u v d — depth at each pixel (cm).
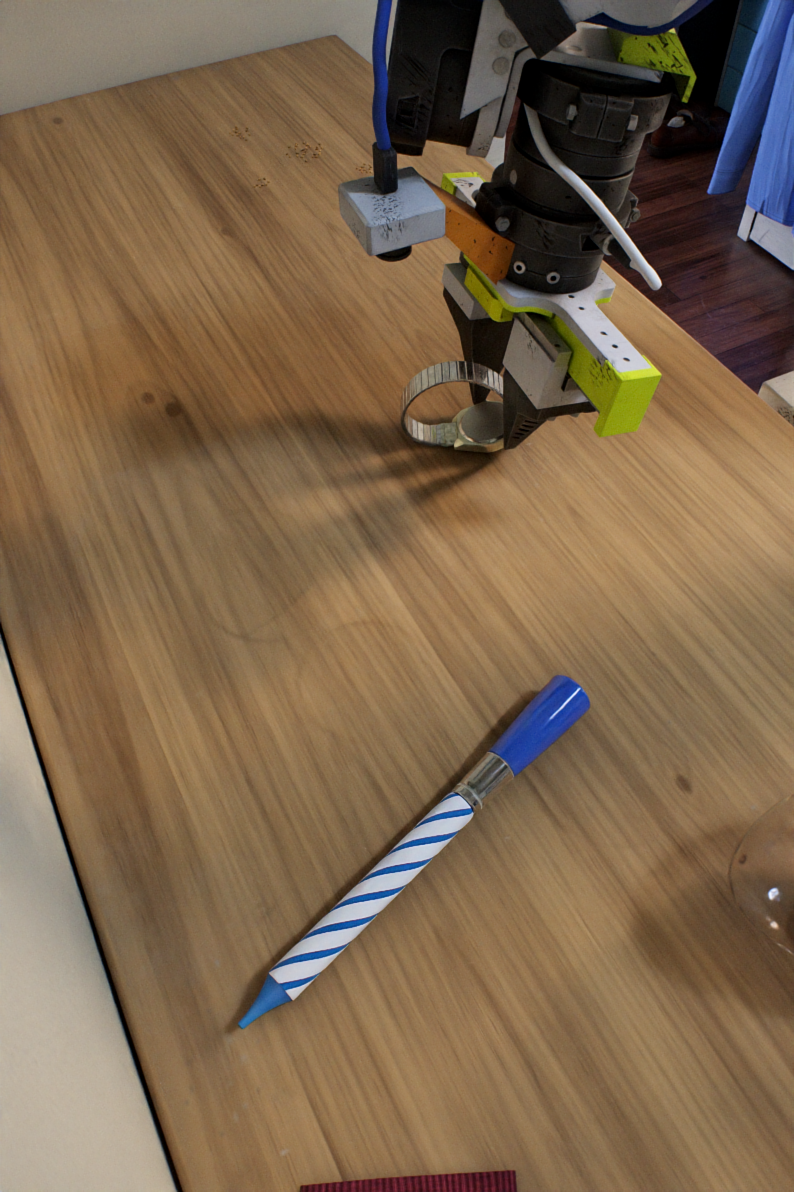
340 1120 31.6
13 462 51.6
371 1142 31.1
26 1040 22.0
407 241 37.8
